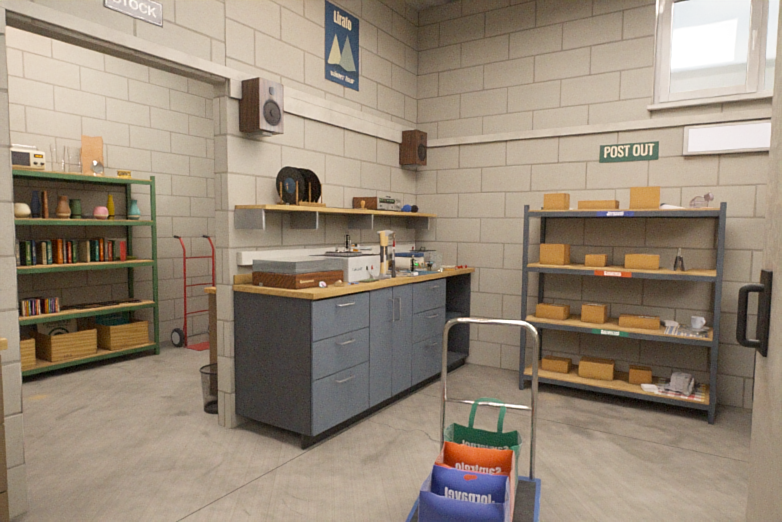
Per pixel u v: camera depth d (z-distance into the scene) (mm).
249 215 3025
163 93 5343
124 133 5015
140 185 5179
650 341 3907
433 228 4853
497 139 4431
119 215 5014
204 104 5770
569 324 3754
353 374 3123
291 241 3522
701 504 2345
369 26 4165
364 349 3209
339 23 3834
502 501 1782
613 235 4003
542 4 4191
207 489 2435
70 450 2838
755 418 1125
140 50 2520
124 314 4976
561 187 4195
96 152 4497
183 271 5188
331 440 3005
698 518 2231
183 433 3085
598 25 3973
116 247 5003
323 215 3795
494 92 4453
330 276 3141
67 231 4619
